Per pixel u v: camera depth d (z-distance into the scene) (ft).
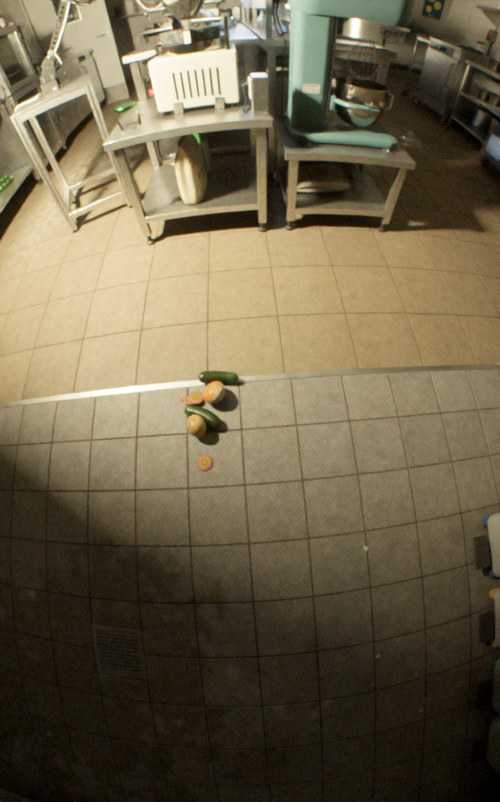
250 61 3.179
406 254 4.636
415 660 2.675
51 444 3.662
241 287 4.390
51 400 3.867
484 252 4.752
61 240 5.108
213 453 3.578
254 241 4.743
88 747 2.273
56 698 2.510
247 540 3.245
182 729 2.464
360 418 3.673
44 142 3.951
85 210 4.830
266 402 3.770
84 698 2.549
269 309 4.236
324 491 3.399
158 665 2.759
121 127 3.079
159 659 2.785
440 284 4.408
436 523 3.213
